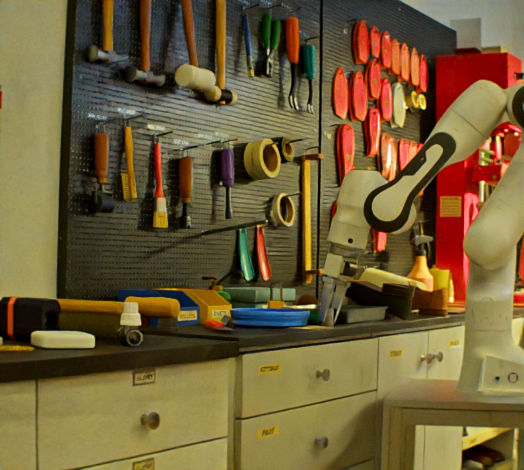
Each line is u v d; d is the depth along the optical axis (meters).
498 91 2.230
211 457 1.842
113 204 2.287
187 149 2.555
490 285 2.288
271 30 2.923
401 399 2.153
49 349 1.609
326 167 3.199
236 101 2.775
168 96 2.523
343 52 3.293
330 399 2.327
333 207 3.232
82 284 2.266
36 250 2.185
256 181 2.862
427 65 3.872
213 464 1.847
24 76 2.145
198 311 2.320
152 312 1.802
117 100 2.360
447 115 2.254
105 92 2.324
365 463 2.451
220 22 2.672
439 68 3.835
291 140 3.019
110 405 1.608
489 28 4.566
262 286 2.892
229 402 2.008
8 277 2.115
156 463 1.706
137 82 2.420
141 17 2.408
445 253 3.813
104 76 2.320
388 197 2.196
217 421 1.857
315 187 3.141
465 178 3.782
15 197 2.130
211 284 2.684
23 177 2.150
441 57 3.831
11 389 1.425
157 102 2.486
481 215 2.251
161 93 2.499
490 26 4.578
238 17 2.779
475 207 3.872
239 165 2.790
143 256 2.447
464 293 3.768
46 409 1.485
